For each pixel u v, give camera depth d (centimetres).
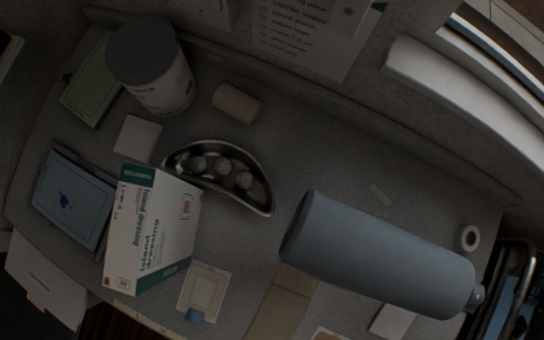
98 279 47.7
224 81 54.6
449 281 29.4
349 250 29.8
